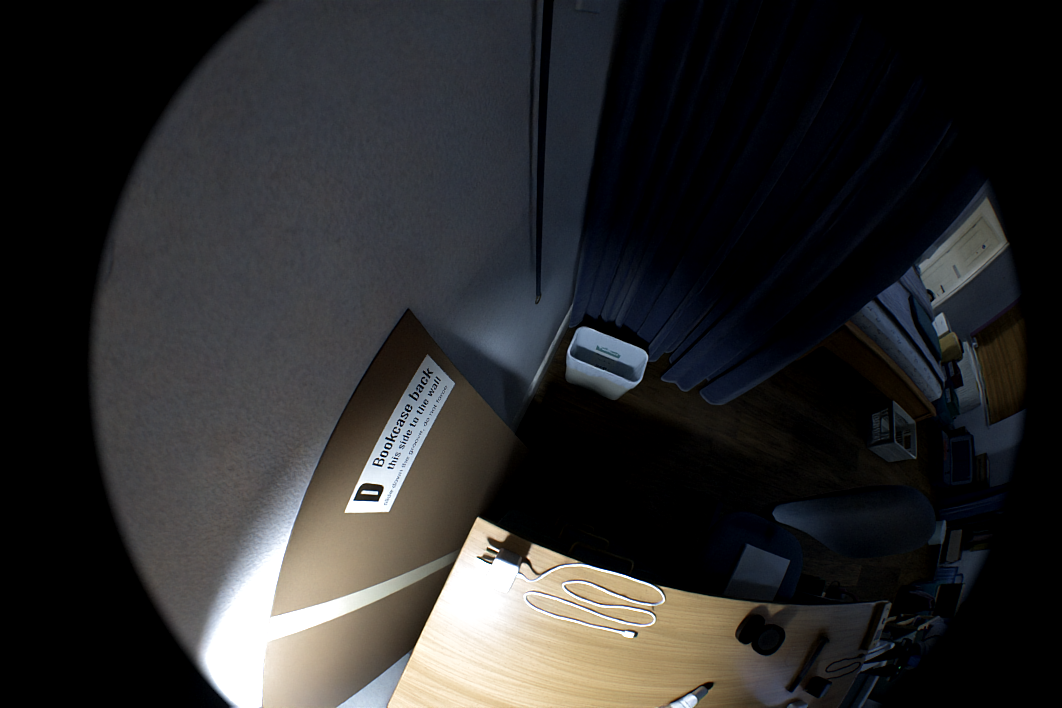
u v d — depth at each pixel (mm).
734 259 640
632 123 462
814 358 1400
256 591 104
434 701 224
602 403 1212
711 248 653
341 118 92
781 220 508
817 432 1212
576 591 334
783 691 209
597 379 1068
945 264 1459
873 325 914
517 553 352
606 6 210
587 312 1241
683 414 1214
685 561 862
